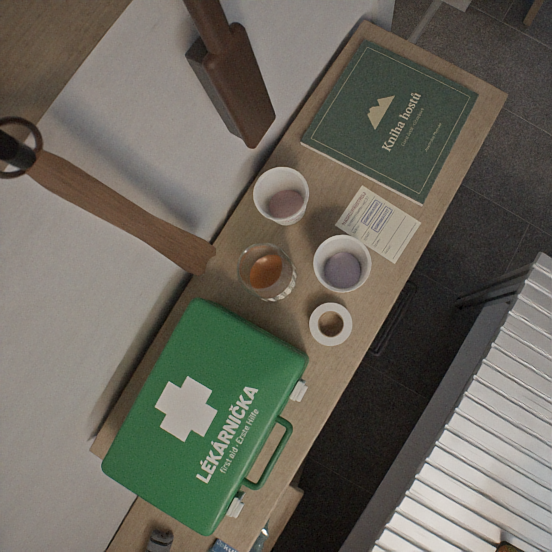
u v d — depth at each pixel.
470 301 1.451
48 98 0.271
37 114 0.269
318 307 0.660
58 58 0.261
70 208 0.375
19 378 0.420
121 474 0.551
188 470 0.554
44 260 0.375
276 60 0.590
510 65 1.843
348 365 0.664
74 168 0.277
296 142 0.725
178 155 0.497
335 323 0.675
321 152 0.711
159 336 0.667
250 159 0.693
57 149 0.326
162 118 0.432
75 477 0.674
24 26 0.229
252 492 0.629
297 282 0.685
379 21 0.867
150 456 0.556
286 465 0.637
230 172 0.651
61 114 0.312
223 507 0.547
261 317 0.675
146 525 1.087
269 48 0.554
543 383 0.888
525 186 1.746
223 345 0.584
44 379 0.464
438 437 0.880
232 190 0.693
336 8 0.672
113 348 0.587
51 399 0.497
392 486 1.323
